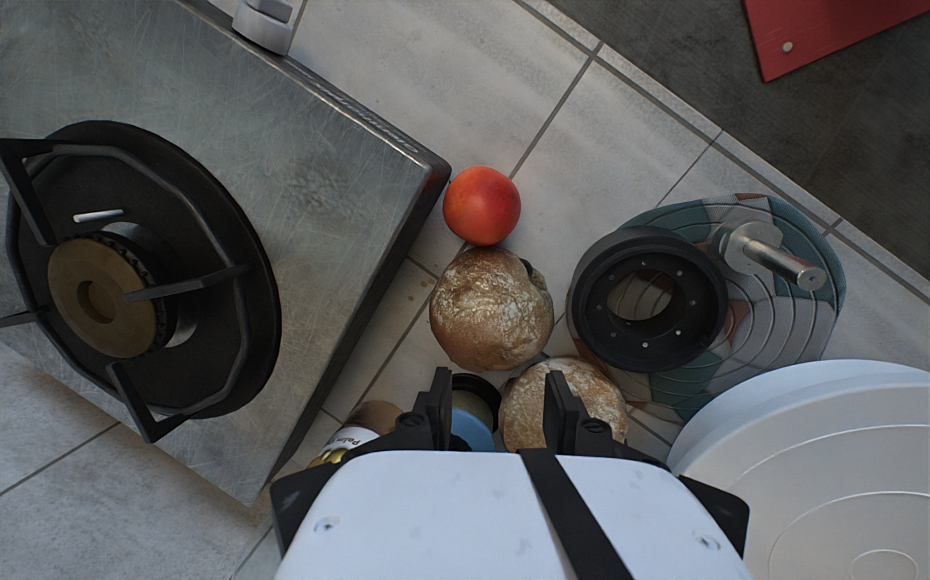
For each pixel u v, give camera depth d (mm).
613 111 282
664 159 284
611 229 307
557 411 157
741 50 892
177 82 250
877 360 297
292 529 107
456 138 310
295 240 268
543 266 327
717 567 80
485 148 308
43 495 361
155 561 369
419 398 174
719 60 907
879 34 836
